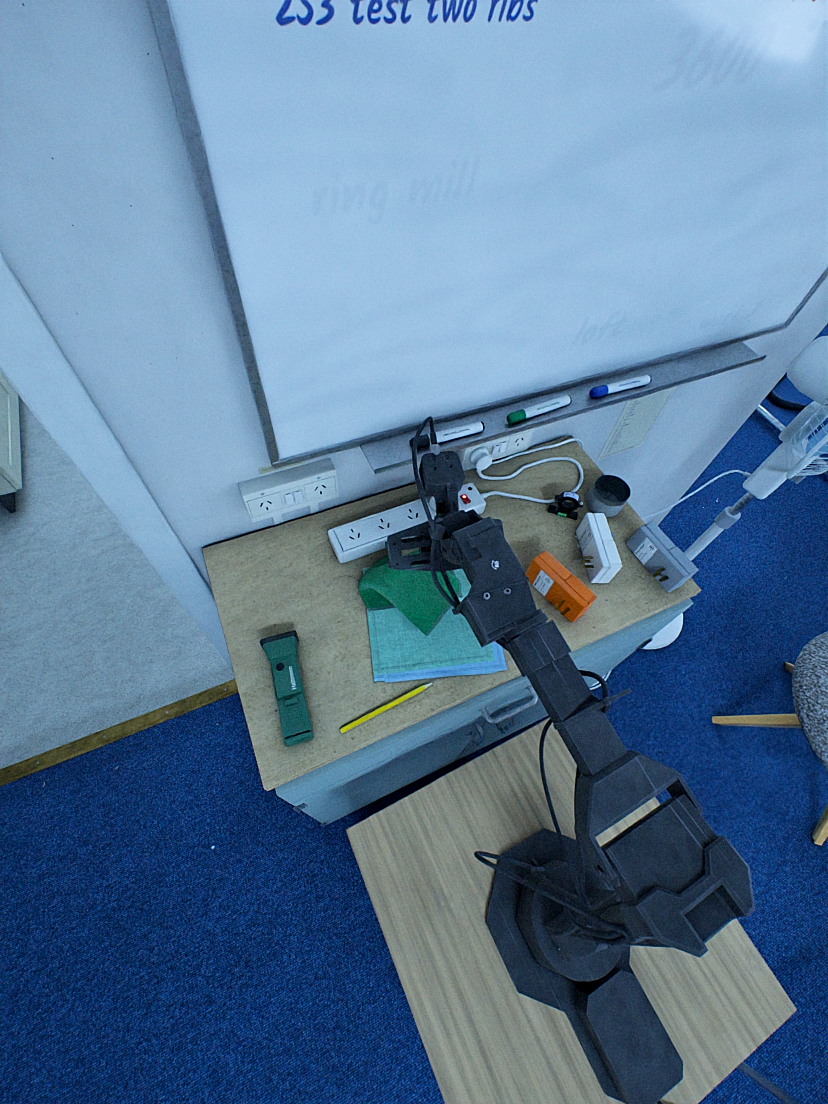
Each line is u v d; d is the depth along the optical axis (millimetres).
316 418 747
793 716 1461
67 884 1273
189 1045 1127
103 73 387
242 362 634
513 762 824
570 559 914
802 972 1277
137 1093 1081
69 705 1512
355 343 670
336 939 1249
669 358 1013
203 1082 1097
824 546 2059
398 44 440
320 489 851
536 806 790
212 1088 1093
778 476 1160
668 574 867
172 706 1529
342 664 775
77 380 553
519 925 688
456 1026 641
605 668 1150
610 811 397
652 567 896
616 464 1346
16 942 1204
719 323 998
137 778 1416
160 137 431
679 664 1724
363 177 513
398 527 885
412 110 484
